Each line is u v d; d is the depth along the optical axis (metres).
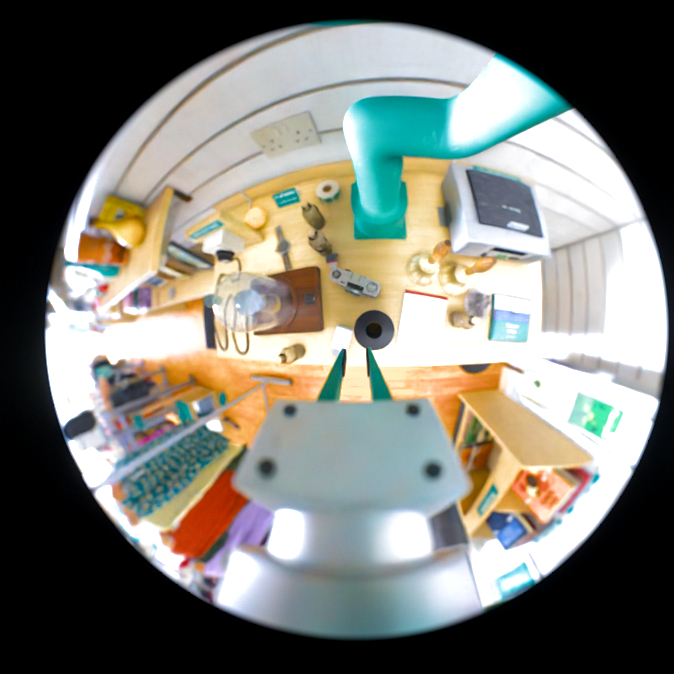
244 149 0.216
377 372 0.128
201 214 0.398
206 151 0.178
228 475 0.700
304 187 0.374
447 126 0.088
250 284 0.396
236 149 0.207
